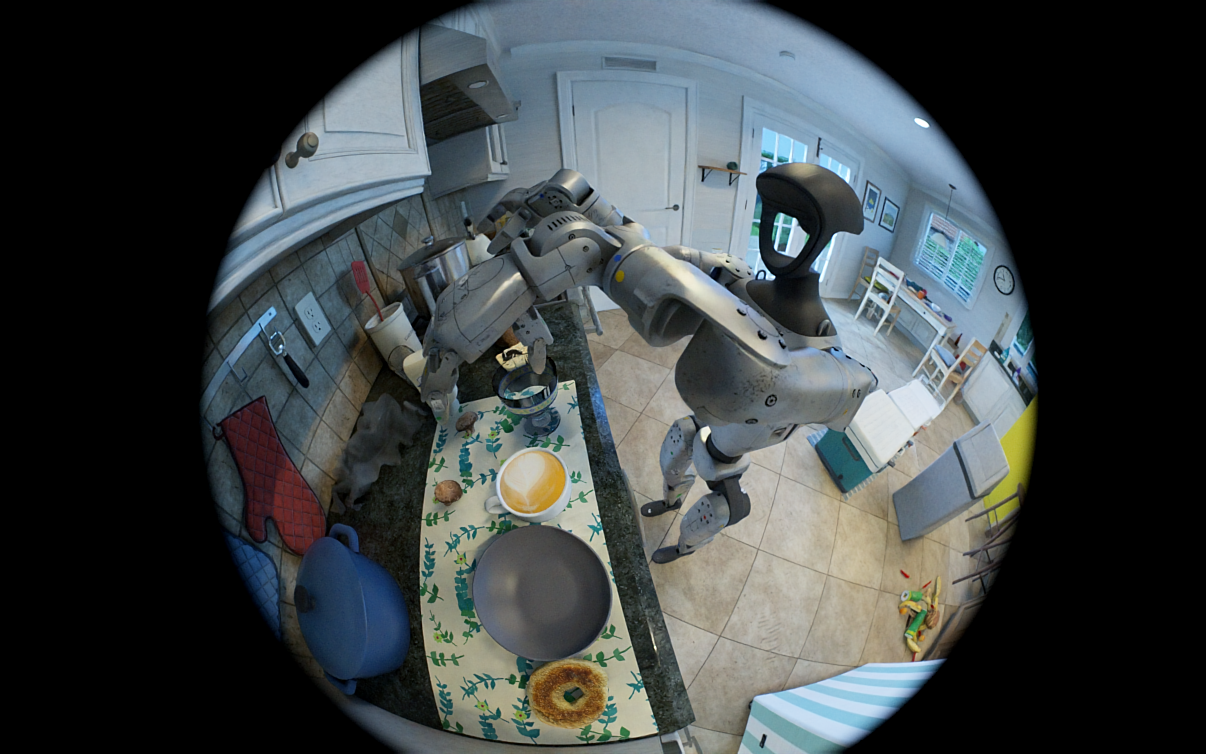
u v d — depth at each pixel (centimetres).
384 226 55.0
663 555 103.2
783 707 33.7
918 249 178.6
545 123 112.9
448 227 110.0
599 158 142.5
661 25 42.0
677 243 207.7
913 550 74.7
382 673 11.1
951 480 55.9
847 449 104.6
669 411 161.8
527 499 30.2
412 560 27.6
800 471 127.6
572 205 29.6
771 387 13.2
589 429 44.4
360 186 16.4
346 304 42.9
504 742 10.4
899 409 109.1
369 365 53.6
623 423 157.0
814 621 71.1
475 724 11.6
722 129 129.8
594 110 112.3
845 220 16.2
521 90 87.4
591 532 32.7
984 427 40.5
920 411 104.2
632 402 167.7
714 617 83.6
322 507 26.3
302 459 25.7
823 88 59.8
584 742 12.1
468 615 23.5
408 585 24.7
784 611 79.0
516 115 64.5
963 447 51.5
